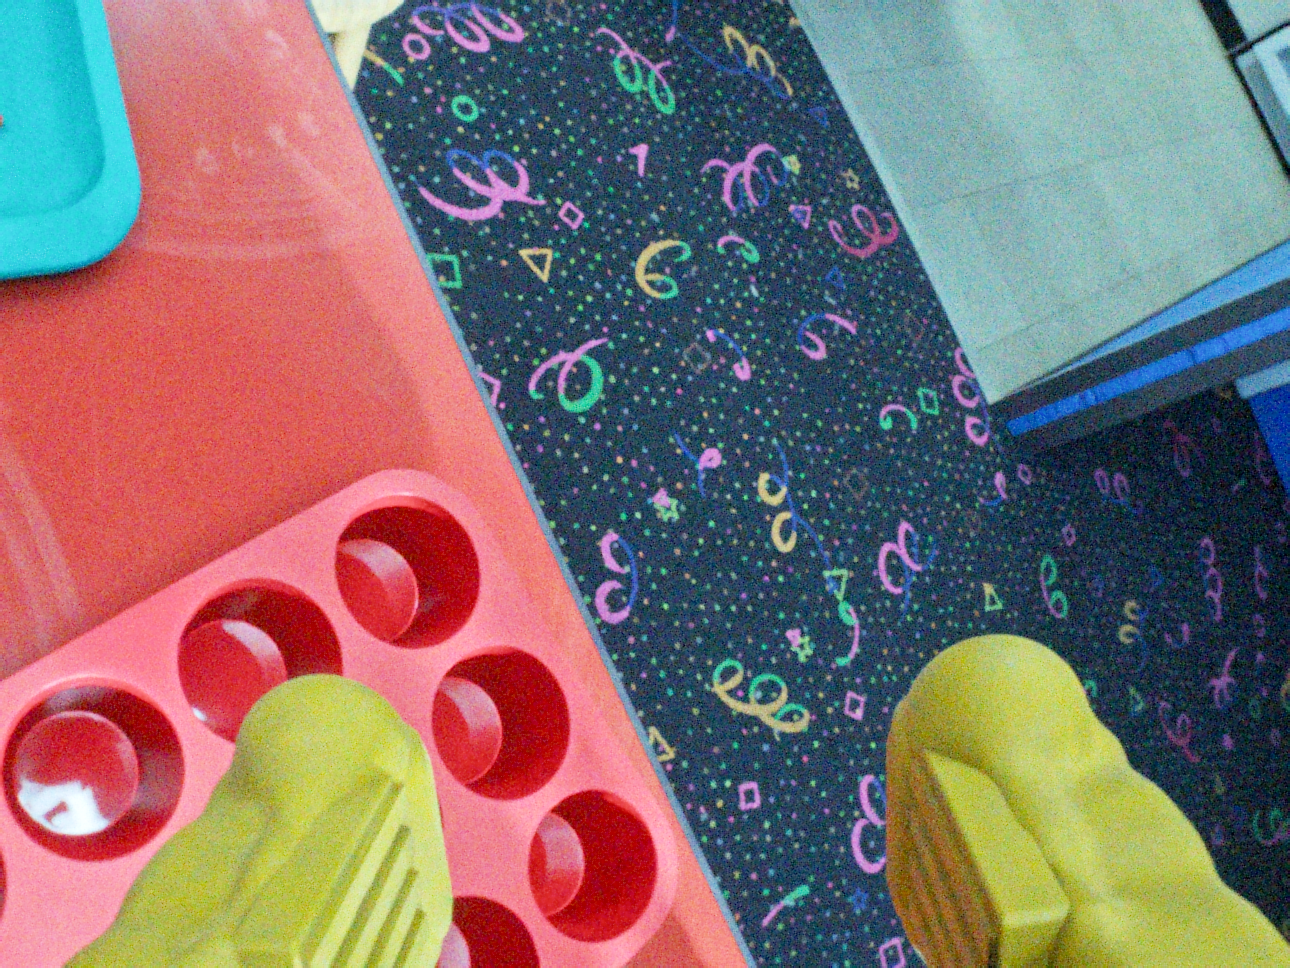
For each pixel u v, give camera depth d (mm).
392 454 568
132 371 503
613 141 1766
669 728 1513
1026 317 2300
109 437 489
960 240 2240
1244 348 1746
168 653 429
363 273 587
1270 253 2894
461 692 549
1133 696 2151
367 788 105
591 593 1504
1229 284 2308
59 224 481
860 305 1994
